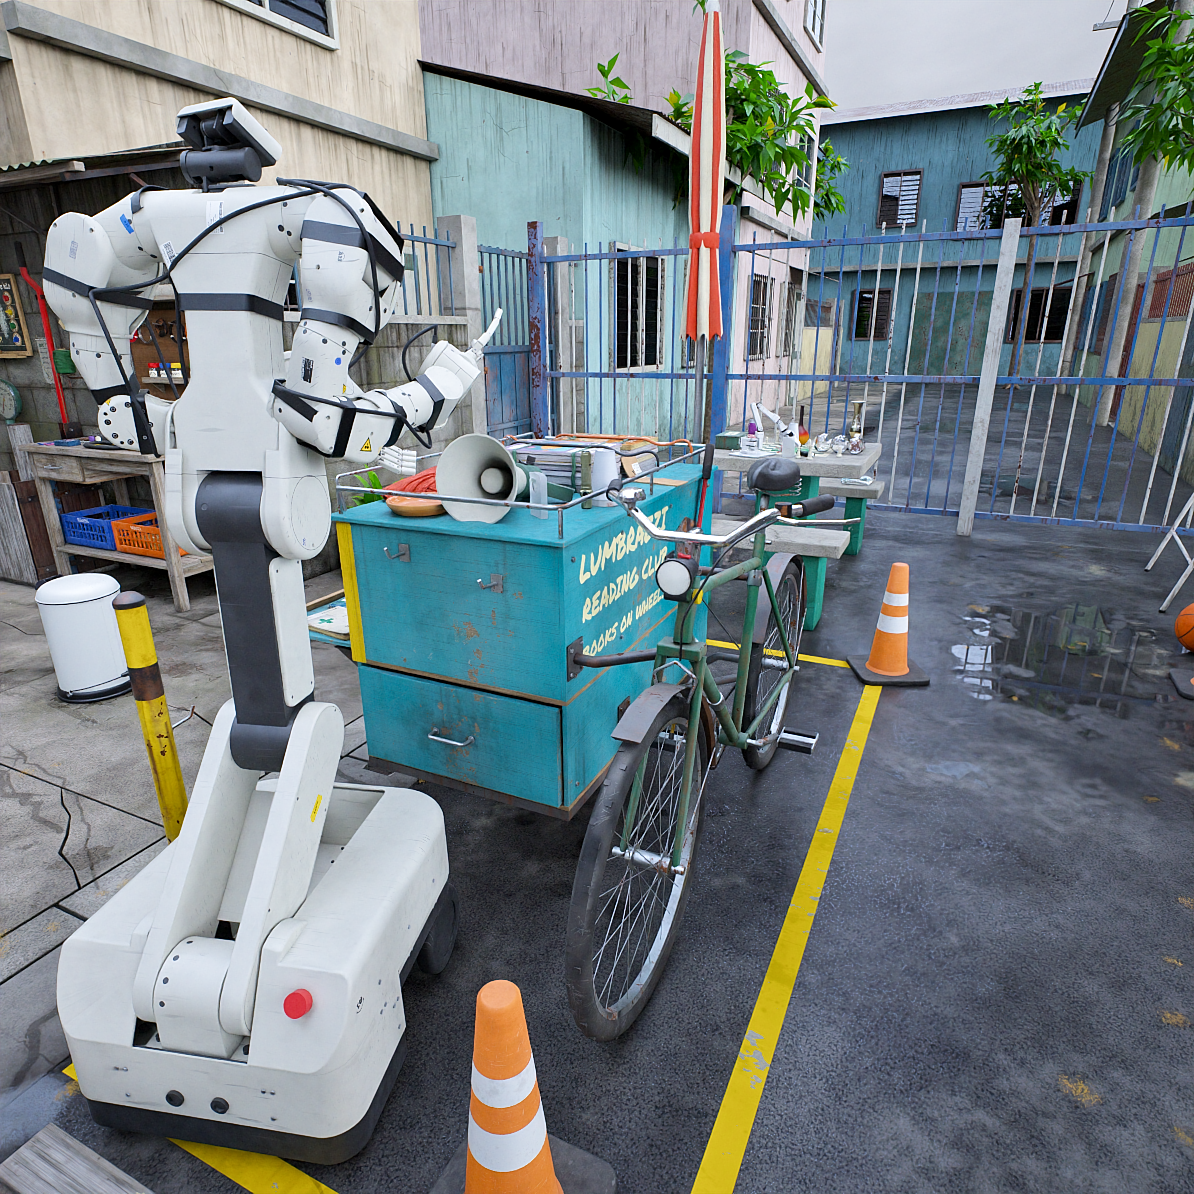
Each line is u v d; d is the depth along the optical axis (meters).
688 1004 1.597
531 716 1.674
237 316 1.189
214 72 5.062
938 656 3.300
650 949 1.682
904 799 2.291
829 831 2.145
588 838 1.244
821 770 2.448
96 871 2.018
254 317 1.202
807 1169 1.279
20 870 2.025
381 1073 1.319
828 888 1.927
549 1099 1.401
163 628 3.718
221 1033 1.204
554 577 1.559
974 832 2.137
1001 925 1.801
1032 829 2.147
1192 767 2.442
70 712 2.885
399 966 1.382
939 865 2.006
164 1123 1.284
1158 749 2.549
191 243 1.166
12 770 2.498
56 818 2.244
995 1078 1.432
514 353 6.179
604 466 1.790
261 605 1.303
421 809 1.612
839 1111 1.374
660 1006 1.593
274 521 1.225
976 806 2.254
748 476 1.993
